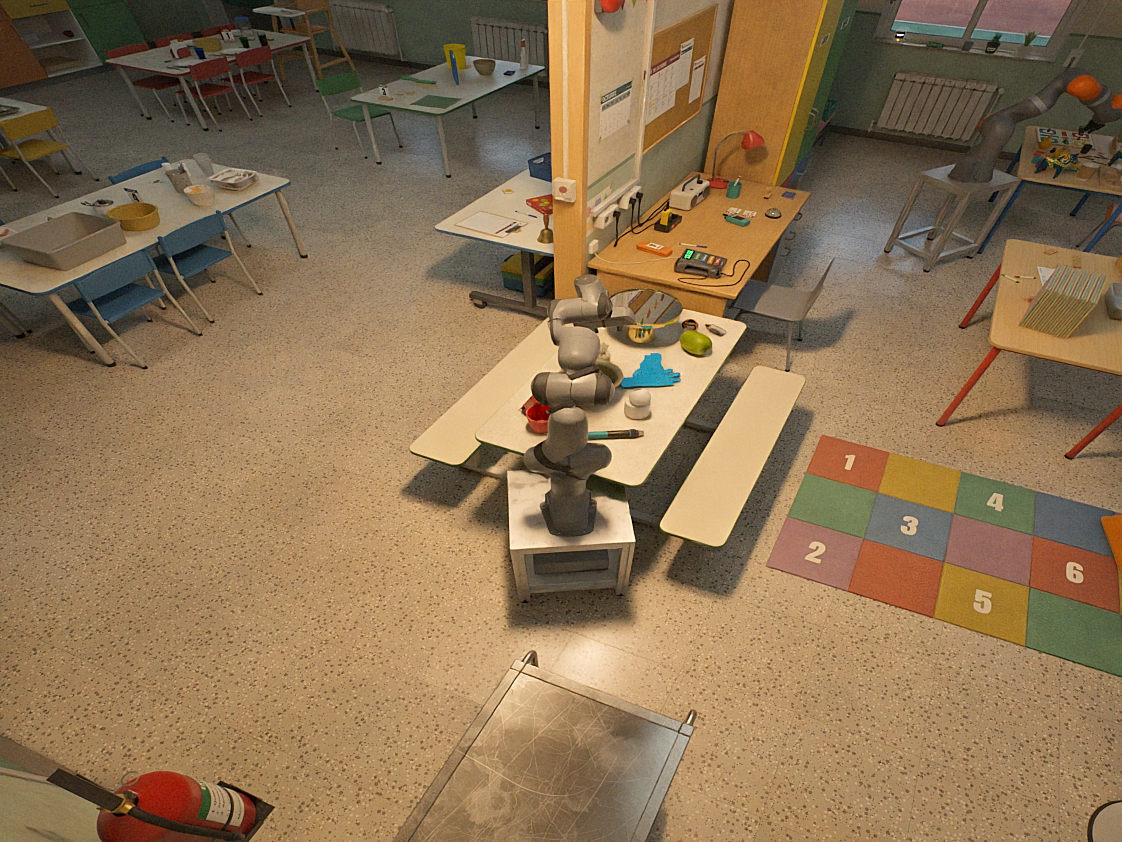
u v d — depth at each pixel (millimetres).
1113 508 3069
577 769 1283
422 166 5661
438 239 4723
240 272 4322
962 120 6008
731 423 2890
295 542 2779
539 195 3836
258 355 3690
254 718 2243
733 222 3583
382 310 4050
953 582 2732
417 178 5477
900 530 2923
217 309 4005
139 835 1245
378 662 2405
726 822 2061
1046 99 3812
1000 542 2892
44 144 4973
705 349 2781
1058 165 4224
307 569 2684
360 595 2605
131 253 3346
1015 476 3199
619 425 2502
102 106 6484
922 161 6126
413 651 2441
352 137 6102
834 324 4099
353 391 3493
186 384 3491
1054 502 3073
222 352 3700
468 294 4210
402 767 2146
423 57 7600
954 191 4161
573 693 1394
